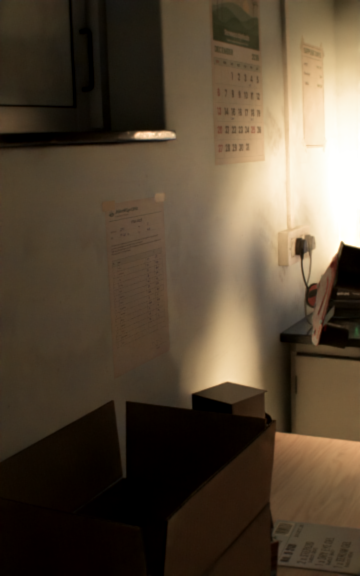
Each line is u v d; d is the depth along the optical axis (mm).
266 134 2006
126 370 1443
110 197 1366
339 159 2587
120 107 1567
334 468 1465
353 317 2278
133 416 1086
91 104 1559
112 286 1387
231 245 1840
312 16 2303
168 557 743
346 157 2576
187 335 1659
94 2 1514
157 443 1073
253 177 1940
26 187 1159
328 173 2499
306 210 2317
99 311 1354
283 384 2209
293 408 2213
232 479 868
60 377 1261
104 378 1379
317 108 2370
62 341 1261
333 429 2150
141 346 1488
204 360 1739
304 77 2252
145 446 1082
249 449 903
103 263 1358
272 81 2028
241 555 929
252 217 1946
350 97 2532
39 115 1419
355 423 2118
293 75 2170
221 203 1779
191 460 1052
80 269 1297
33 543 793
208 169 1710
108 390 1392
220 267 1791
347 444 1578
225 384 1633
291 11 2138
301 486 1395
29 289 1179
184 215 1620
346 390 2113
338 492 1363
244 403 1539
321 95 2402
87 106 1554
